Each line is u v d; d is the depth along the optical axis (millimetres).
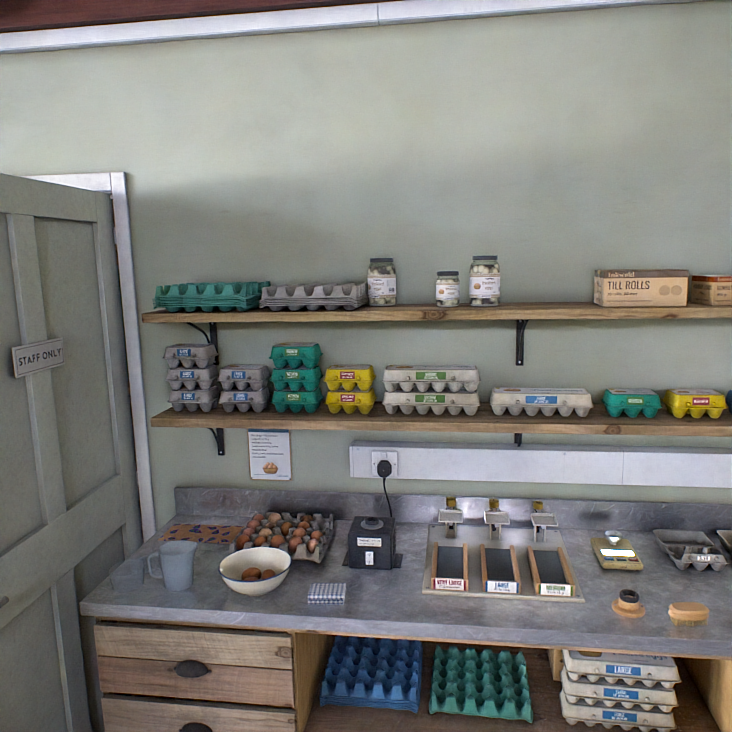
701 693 1884
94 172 2133
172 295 1861
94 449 2061
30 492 1736
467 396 1886
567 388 1922
